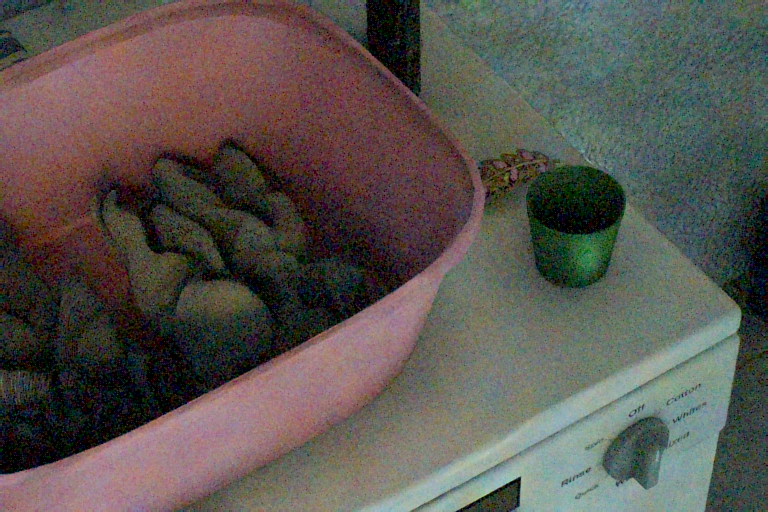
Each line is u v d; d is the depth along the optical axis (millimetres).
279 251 1244
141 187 1358
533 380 1231
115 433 1141
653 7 2015
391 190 1260
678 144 2188
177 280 1235
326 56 1286
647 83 2087
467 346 1254
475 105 1415
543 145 1383
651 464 1262
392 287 1281
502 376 1235
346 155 1295
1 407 1155
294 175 1348
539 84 1989
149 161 1351
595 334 1256
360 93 1265
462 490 1205
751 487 2198
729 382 1307
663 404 1275
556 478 1256
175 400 1229
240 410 1110
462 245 1140
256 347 1192
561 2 1930
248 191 1316
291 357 1085
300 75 1311
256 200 1293
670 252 1303
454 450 1195
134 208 1352
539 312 1272
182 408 1061
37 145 1299
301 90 1315
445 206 1204
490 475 1212
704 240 2340
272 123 1343
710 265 2379
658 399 1267
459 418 1213
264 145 1354
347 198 1305
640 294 1278
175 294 1240
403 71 1350
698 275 1287
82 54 1291
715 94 2169
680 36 2069
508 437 1202
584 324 1262
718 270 2398
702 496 1405
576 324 1263
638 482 1286
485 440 1199
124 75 1312
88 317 1221
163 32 1310
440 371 1240
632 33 2022
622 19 2000
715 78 2151
